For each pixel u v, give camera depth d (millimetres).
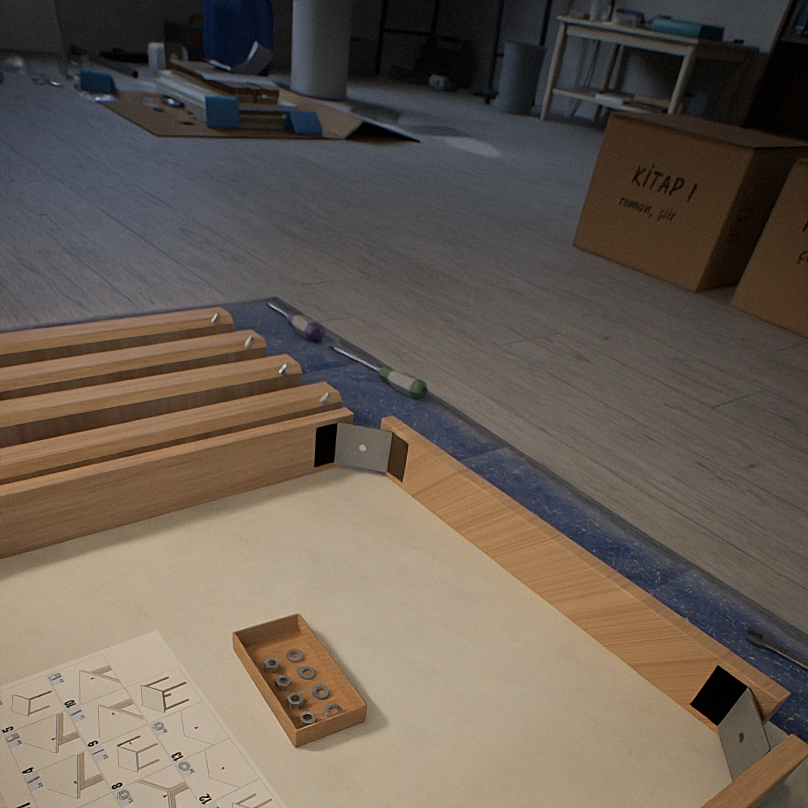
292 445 840
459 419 1096
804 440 1188
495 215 2123
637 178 1750
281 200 1975
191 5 3965
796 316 1587
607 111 4050
